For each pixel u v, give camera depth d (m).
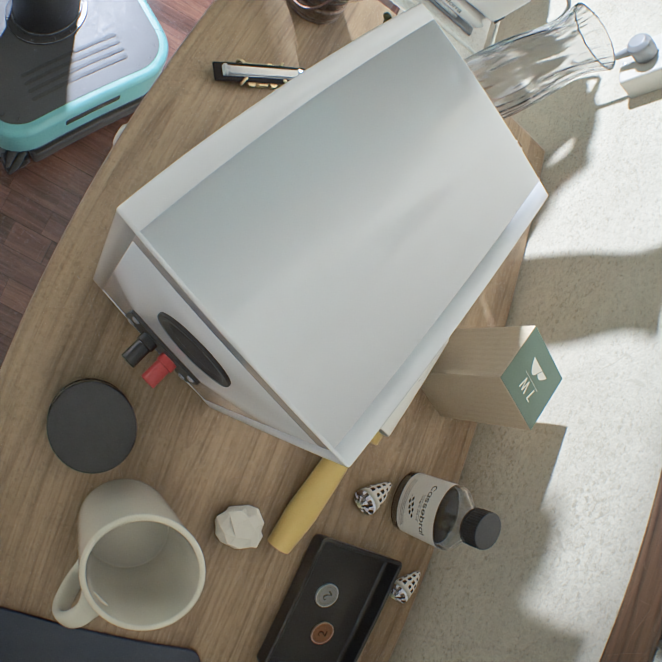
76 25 0.908
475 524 0.369
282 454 0.412
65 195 1.117
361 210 0.210
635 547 0.319
